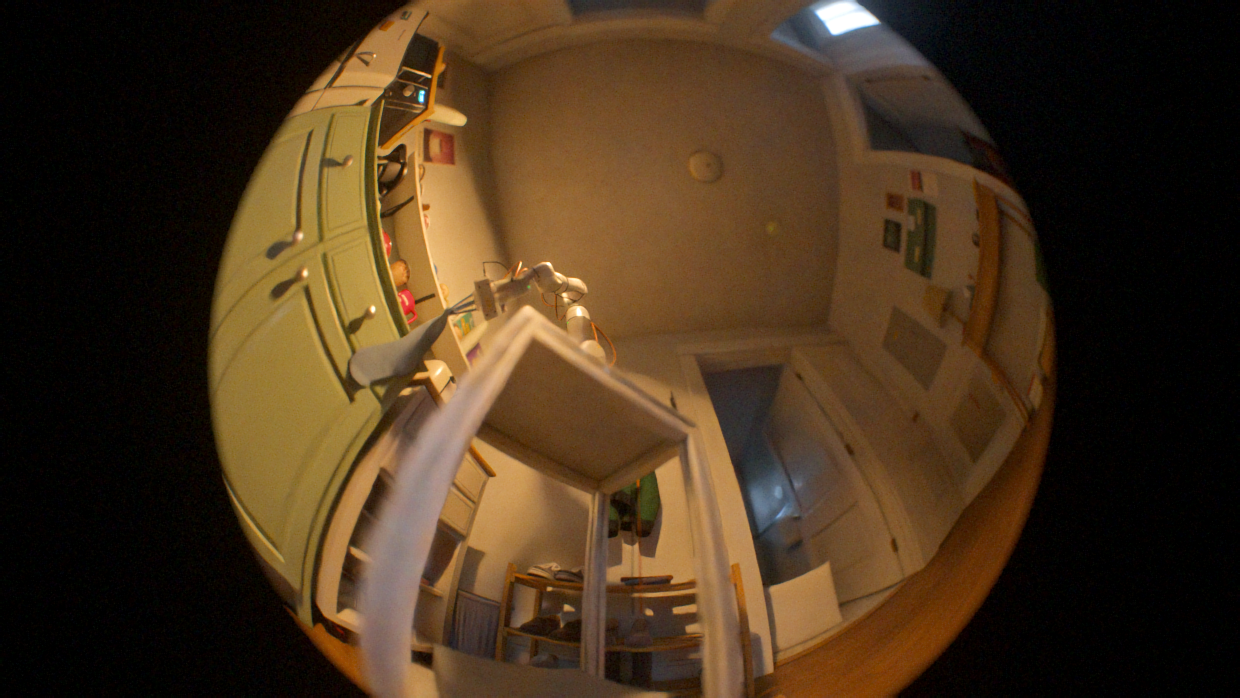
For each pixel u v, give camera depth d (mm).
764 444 2628
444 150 777
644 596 629
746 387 2667
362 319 306
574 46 687
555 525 915
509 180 1470
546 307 2133
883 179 765
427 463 147
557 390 489
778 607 580
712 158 1351
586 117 1209
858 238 1379
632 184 1568
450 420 190
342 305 239
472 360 1243
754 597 527
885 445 865
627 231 1787
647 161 1456
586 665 220
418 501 122
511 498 1028
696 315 2193
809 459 1507
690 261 1921
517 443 579
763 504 2502
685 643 328
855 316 1688
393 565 67
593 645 272
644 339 2242
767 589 707
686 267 1951
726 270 1952
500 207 1596
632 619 545
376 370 346
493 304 666
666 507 965
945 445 557
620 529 885
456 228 1127
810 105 872
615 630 472
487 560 723
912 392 997
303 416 121
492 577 655
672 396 1509
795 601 561
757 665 254
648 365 1896
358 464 280
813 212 1561
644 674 272
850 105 527
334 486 162
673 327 2260
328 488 143
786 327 2203
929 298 649
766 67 704
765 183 1484
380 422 414
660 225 1758
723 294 2076
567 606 590
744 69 788
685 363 1829
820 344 1855
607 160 1448
